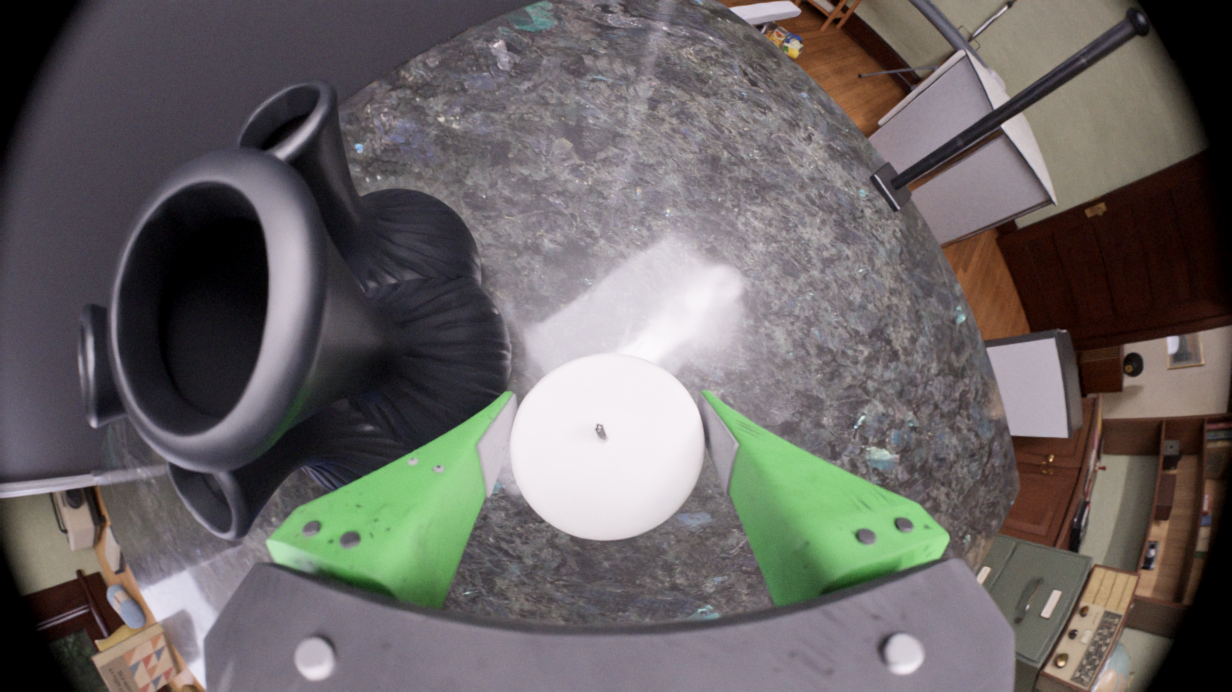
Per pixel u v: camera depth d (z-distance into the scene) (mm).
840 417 326
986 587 540
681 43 361
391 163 307
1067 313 1099
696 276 324
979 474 347
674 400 127
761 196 342
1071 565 288
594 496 113
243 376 69
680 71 353
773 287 331
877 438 329
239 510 76
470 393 197
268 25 143
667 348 314
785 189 347
